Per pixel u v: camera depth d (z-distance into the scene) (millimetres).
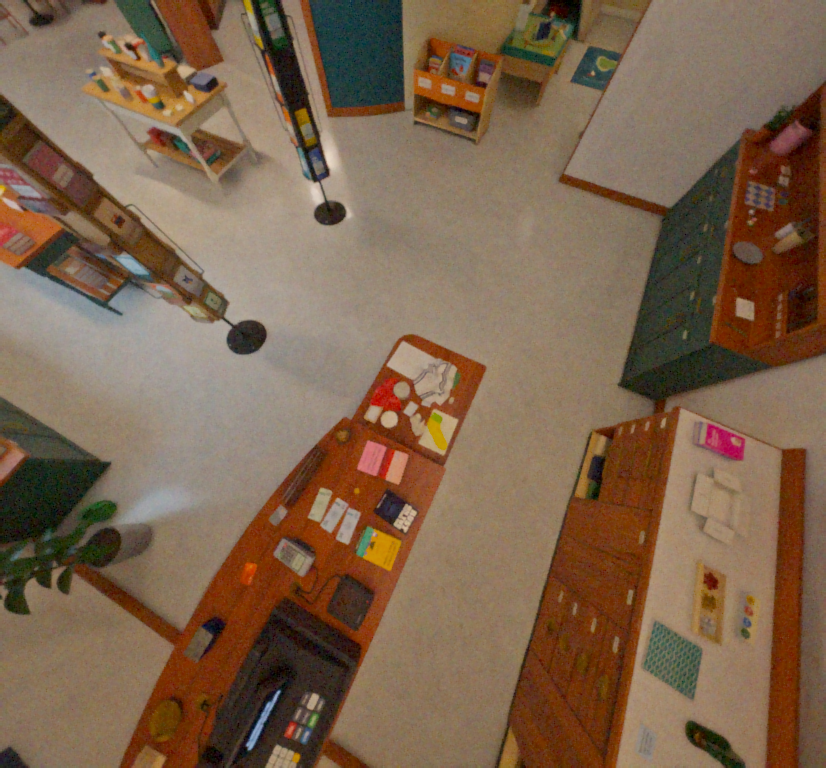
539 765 1340
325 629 1116
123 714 1353
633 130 2670
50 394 2434
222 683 1093
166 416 2373
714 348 1702
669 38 2146
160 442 2301
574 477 2222
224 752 902
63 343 2598
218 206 3180
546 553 2045
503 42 3475
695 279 2089
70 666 1426
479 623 1905
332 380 2486
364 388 2463
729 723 1074
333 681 985
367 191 3268
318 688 972
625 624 1250
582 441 2316
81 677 1406
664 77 2316
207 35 3878
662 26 2115
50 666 1387
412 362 1718
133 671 1540
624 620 1263
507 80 4019
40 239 2036
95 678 1430
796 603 1141
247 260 2927
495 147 3535
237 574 1214
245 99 3847
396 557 1237
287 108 2138
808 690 1031
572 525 1920
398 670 1821
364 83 3429
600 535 1633
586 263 2930
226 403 2413
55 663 1408
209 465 2242
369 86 3463
